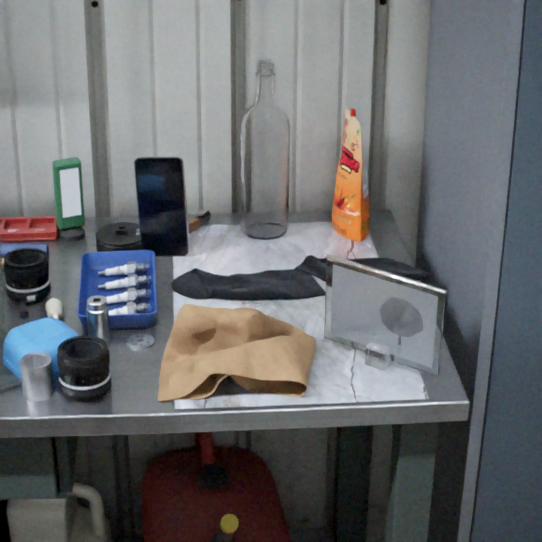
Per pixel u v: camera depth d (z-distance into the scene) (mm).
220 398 1452
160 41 1825
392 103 1900
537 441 1674
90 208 1943
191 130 1895
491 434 1661
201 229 1898
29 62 1823
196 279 1733
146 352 1554
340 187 1850
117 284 1698
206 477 1859
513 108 1442
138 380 1491
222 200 1954
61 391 1447
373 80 1888
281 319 1632
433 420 1457
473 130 1584
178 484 1903
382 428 2184
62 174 1815
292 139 1915
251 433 2167
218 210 1962
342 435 2108
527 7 1384
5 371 1507
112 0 1790
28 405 1436
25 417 1413
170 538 1803
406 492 1543
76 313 1649
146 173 1759
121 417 1421
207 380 1465
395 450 1539
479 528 1738
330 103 1892
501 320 1577
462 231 1669
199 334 1504
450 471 1784
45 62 1826
